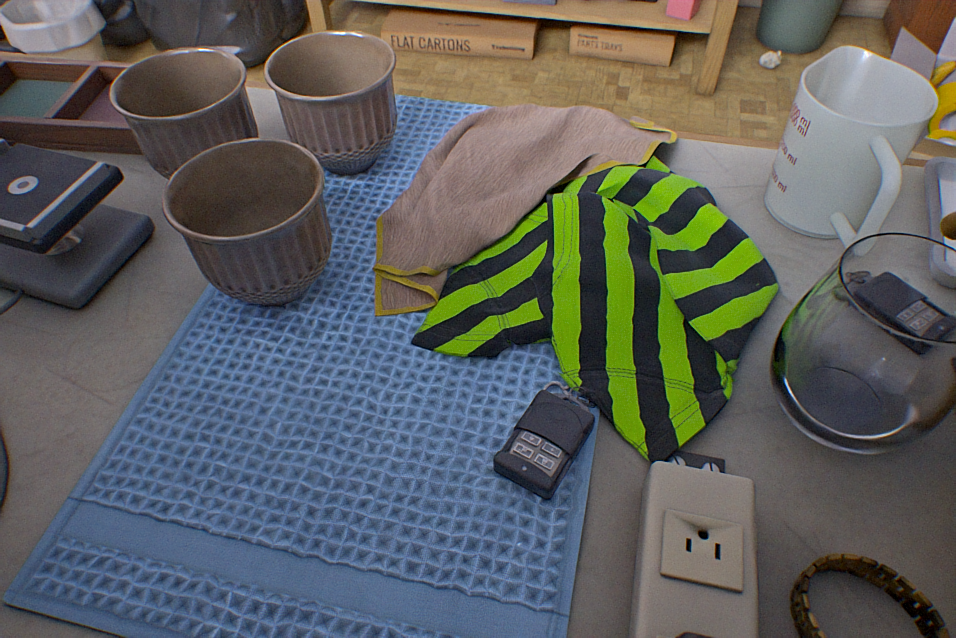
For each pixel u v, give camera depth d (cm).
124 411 40.7
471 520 35.9
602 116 57.0
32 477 38.4
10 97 61.9
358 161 51.6
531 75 225.5
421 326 44.1
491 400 40.6
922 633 32.0
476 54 233.1
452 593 33.5
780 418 39.7
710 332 41.4
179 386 41.7
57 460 39.0
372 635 32.4
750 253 44.3
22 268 46.2
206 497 37.0
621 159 51.5
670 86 219.5
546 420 38.1
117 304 46.5
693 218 46.0
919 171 53.6
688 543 33.5
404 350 43.1
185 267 48.6
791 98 213.8
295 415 40.2
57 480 38.2
